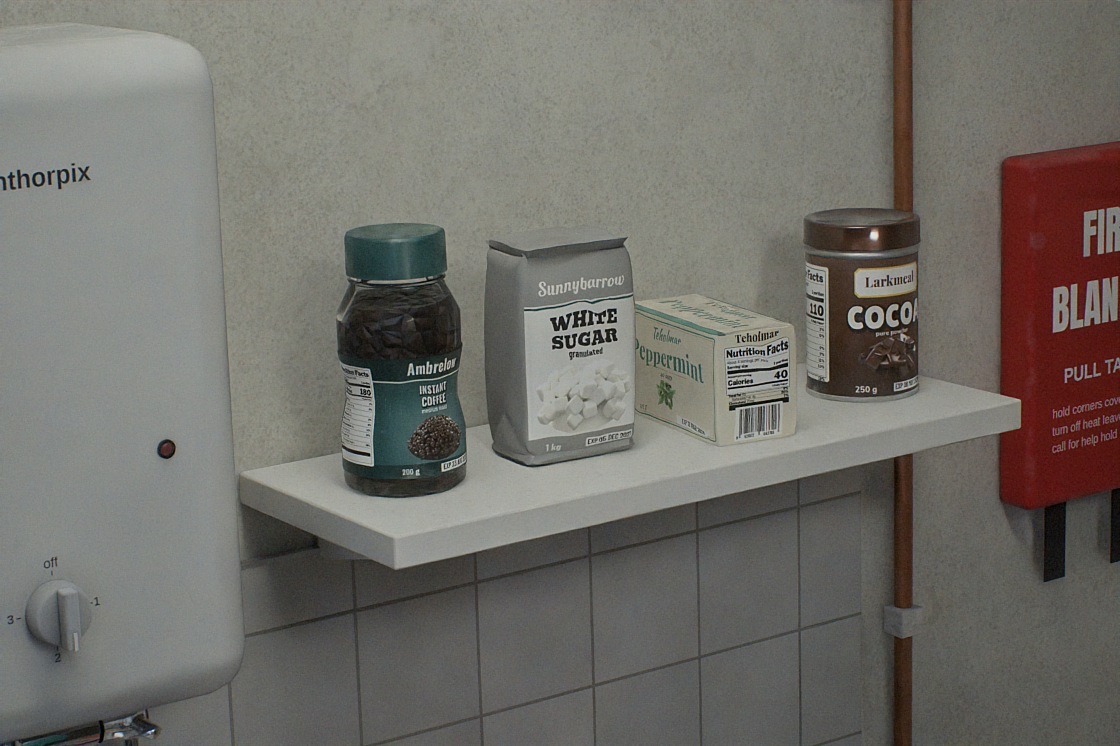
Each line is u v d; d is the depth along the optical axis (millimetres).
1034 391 2078
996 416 1827
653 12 1846
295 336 1717
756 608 1981
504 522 1590
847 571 2031
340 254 1727
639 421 1808
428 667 1810
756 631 1985
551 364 1679
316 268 1718
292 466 1714
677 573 1929
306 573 1739
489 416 1722
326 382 1737
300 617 1742
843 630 2039
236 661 1507
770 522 1975
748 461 1698
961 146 2044
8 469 1397
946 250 2053
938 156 2031
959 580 2122
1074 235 2075
